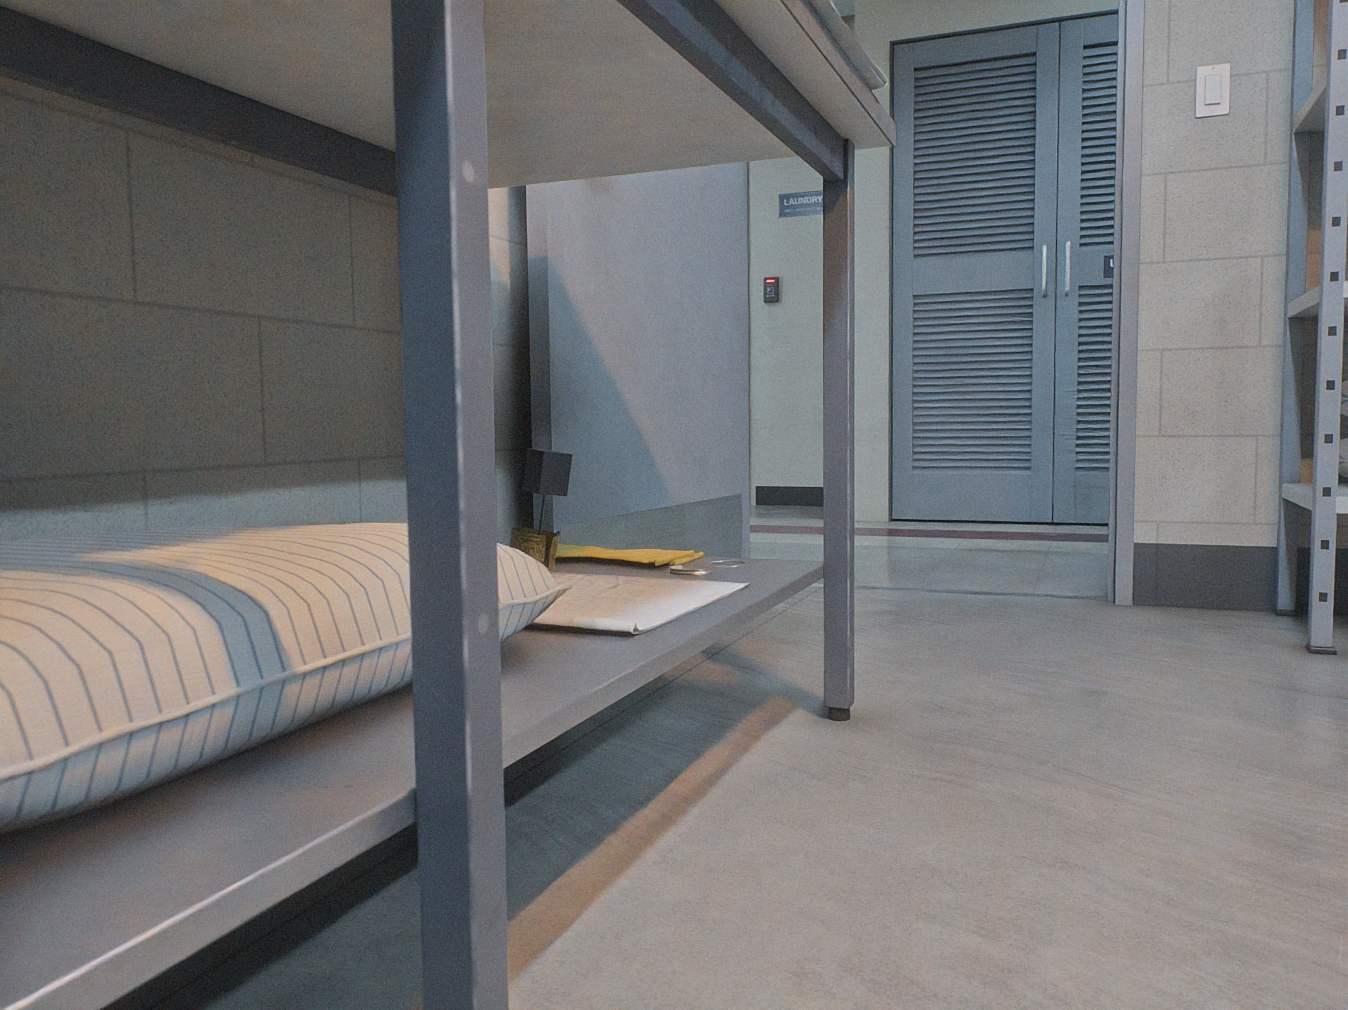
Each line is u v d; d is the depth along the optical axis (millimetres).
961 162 4489
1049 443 4433
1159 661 1989
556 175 1763
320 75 1241
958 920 980
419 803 649
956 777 1366
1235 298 2445
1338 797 1278
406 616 835
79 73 1101
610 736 1563
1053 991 857
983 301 4502
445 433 622
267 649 697
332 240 1605
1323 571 2023
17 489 1143
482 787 647
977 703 1716
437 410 623
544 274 1991
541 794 1324
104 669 582
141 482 1291
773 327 5576
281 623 715
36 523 1165
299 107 1366
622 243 2244
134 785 610
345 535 887
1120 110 2539
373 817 614
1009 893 1033
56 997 427
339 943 952
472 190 626
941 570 3194
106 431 1245
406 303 625
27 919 483
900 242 4595
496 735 661
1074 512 4417
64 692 557
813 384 5520
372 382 1698
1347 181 1961
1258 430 2448
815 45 1160
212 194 1387
